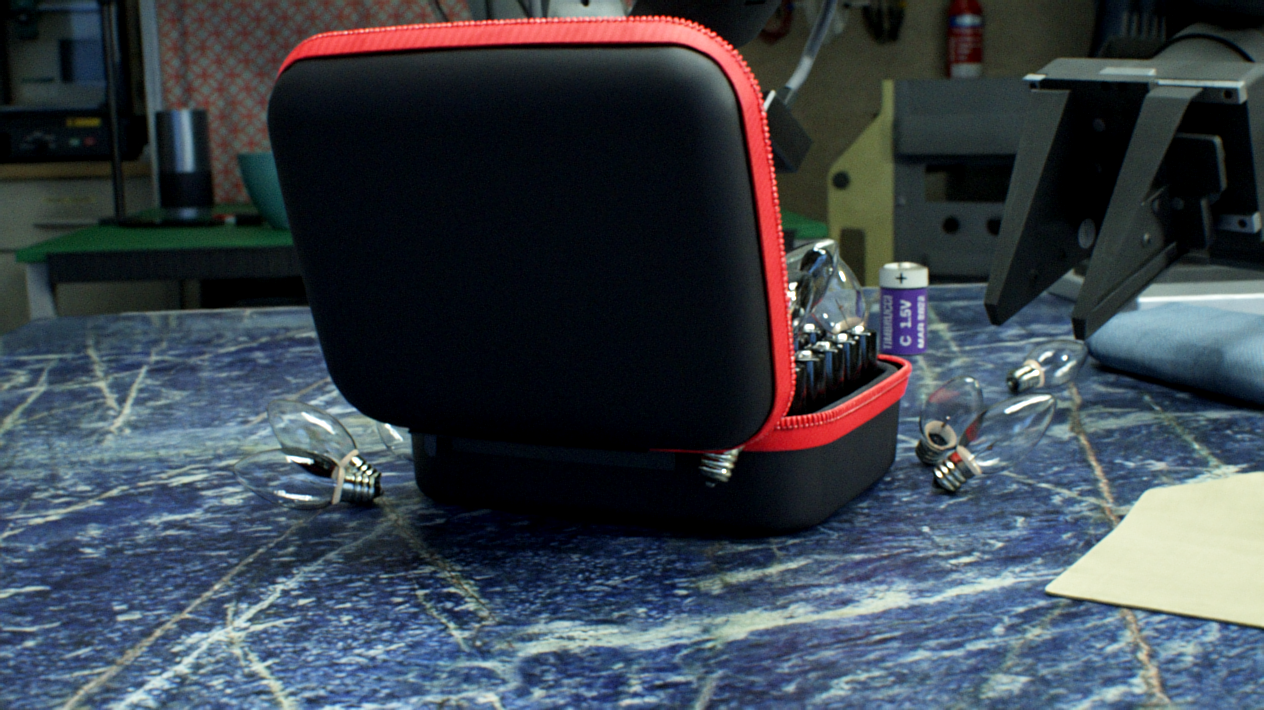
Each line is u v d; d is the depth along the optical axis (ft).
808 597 1.493
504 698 1.258
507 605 1.490
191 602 1.522
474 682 1.295
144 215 9.572
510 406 1.635
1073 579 1.514
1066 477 1.929
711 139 1.417
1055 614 1.428
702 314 1.490
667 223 1.462
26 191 10.807
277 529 1.778
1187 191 2.101
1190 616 1.408
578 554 1.652
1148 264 2.080
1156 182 2.084
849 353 1.879
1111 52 9.081
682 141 1.419
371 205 1.596
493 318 1.594
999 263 2.125
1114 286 2.050
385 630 1.428
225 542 1.730
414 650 1.374
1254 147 2.048
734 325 1.490
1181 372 2.440
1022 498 1.835
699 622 1.429
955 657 1.325
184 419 2.420
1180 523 1.677
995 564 1.582
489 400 1.643
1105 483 1.895
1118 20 11.860
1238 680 1.259
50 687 1.306
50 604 1.527
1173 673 1.278
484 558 1.646
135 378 2.801
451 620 1.451
